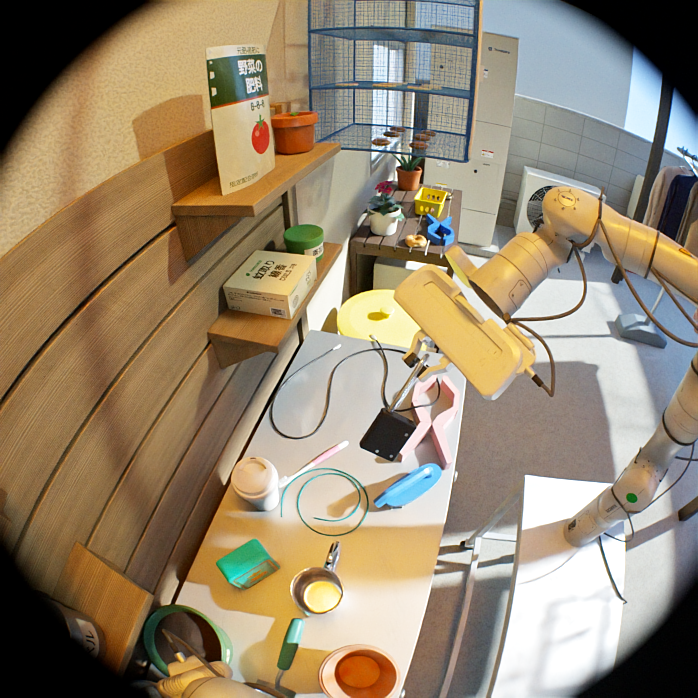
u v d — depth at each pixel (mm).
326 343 1064
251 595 567
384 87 657
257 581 577
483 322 439
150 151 400
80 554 306
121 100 306
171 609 450
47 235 253
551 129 2620
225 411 721
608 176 2702
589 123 2418
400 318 1359
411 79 1891
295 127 546
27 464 255
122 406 422
